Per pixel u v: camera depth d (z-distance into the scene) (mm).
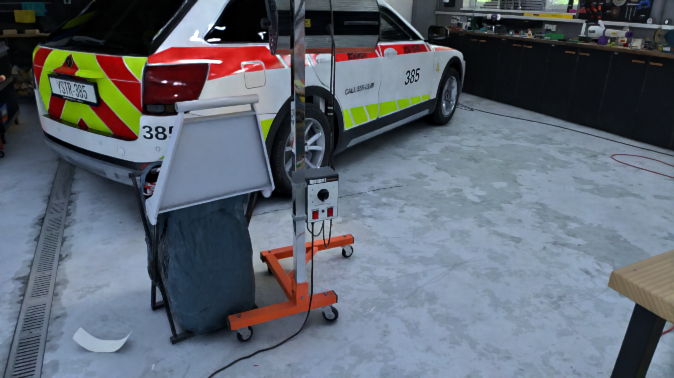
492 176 3800
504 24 7056
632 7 5290
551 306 2154
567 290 2280
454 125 5385
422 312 2097
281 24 1684
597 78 5288
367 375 1730
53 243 2798
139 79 2340
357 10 1797
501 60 6595
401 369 1763
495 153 4399
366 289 2257
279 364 1773
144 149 2453
